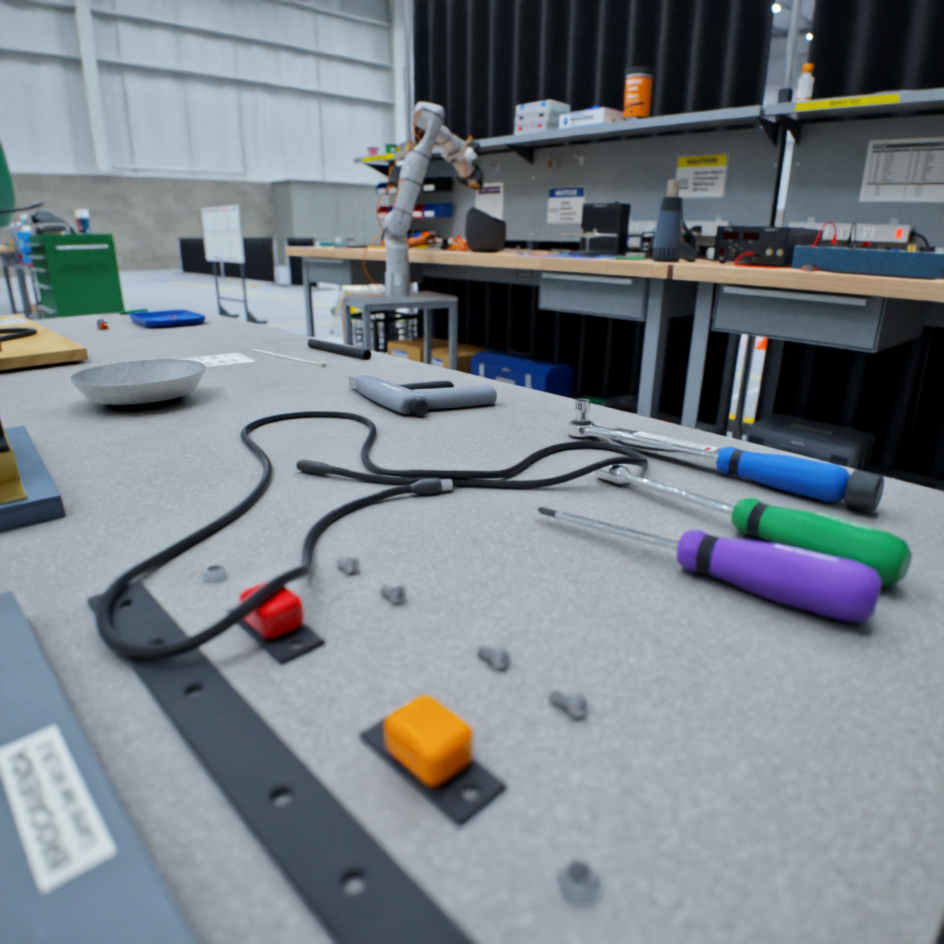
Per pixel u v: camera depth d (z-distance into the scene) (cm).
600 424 66.4
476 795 22.1
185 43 1648.6
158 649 27.6
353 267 320.7
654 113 269.7
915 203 192.0
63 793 19.5
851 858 19.6
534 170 299.4
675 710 26.2
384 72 2067.6
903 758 23.5
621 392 317.0
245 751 23.3
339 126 2014.9
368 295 257.0
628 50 270.9
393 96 2101.3
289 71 1857.0
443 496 47.6
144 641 29.4
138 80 1598.3
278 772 22.4
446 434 62.4
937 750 23.9
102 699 26.2
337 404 72.7
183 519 43.1
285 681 27.7
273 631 29.6
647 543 40.8
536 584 35.8
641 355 298.8
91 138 1563.9
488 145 286.3
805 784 22.5
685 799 21.9
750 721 25.6
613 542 40.8
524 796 22.1
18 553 38.0
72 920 15.7
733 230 188.9
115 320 143.0
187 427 63.6
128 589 33.8
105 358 98.8
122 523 42.4
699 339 190.4
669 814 21.3
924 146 186.2
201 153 1755.9
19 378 85.0
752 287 174.8
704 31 240.7
